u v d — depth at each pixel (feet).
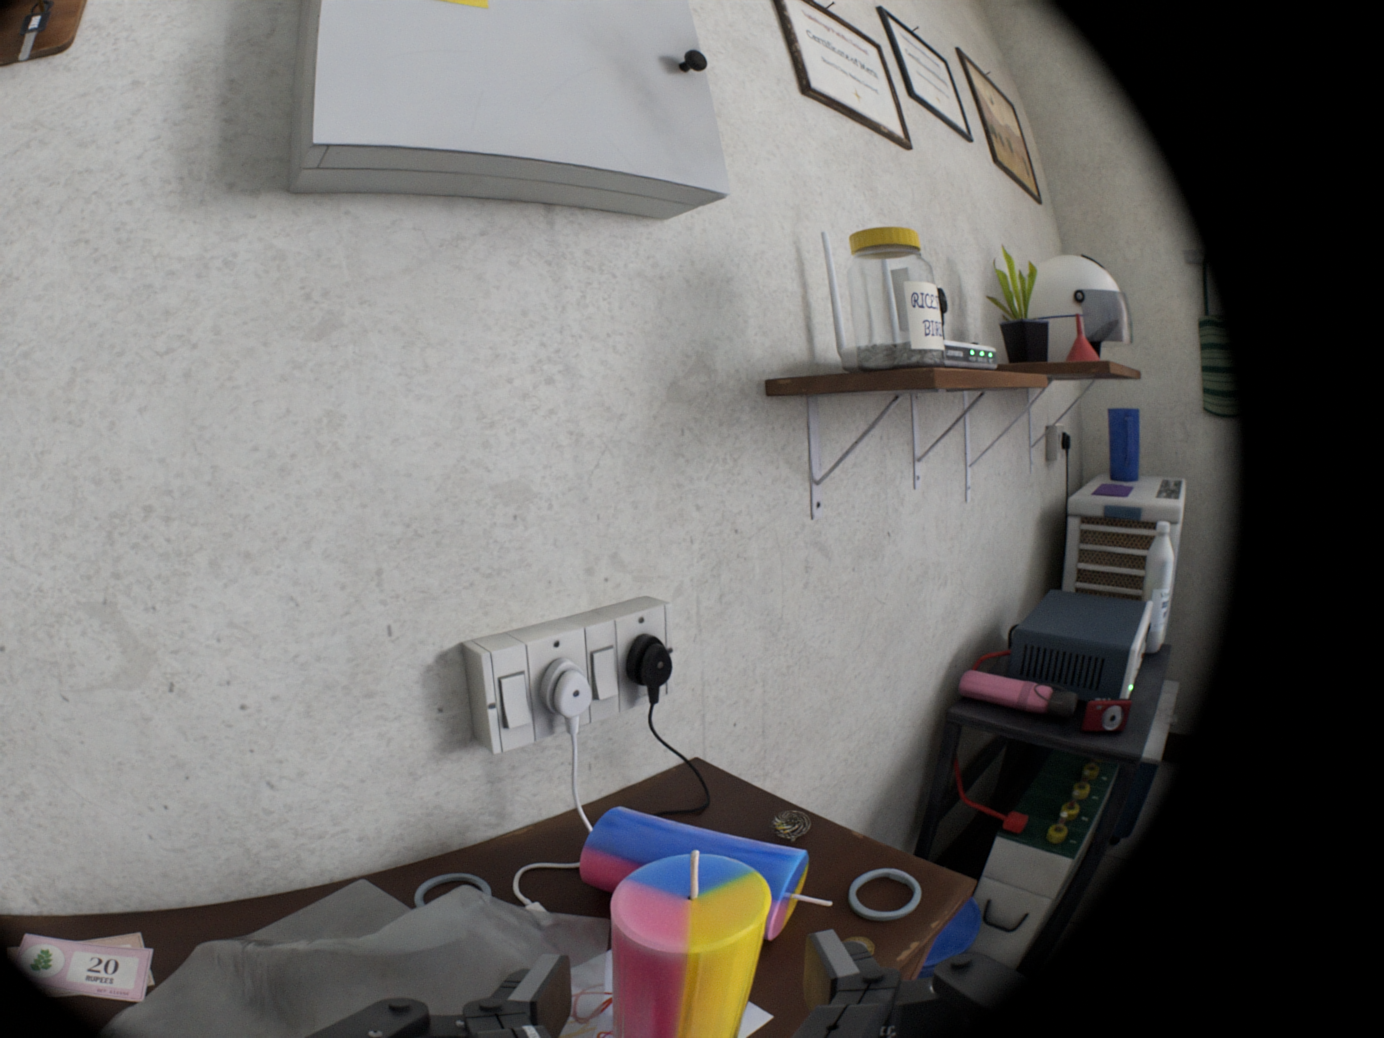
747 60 2.042
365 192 1.397
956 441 2.872
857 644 2.455
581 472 1.731
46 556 1.096
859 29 2.531
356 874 1.458
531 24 1.282
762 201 2.058
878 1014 0.209
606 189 1.550
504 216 1.587
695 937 0.656
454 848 1.596
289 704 1.380
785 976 0.937
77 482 1.132
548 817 1.740
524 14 1.272
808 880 1.248
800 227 2.164
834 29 2.350
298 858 1.381
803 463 2.185
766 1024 0.810
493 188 1.481
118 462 1.178
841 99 2.322
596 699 1.648
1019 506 3.520
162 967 0.952
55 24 0.900
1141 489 3.401
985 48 3.905
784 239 2.116
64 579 1.118
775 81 2.121
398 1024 0.285
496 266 1.584
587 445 1.736
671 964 0.641
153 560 1.224
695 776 1.869
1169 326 3.528
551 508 1.692
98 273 1.121
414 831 1.538
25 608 1.067
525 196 1.563
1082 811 2.293
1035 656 2.676
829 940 0.365
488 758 1.636
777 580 2.146
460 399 1.558
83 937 0.965
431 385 1.521
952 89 3.117
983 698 2.796
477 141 1.240
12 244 0.999
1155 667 2.363
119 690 1.179
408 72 1.153
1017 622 3.705
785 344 2.118
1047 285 2.887
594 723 1.797
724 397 1.976
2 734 1.013
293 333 1.356
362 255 1.419
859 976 0.278
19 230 1.003
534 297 1.640
